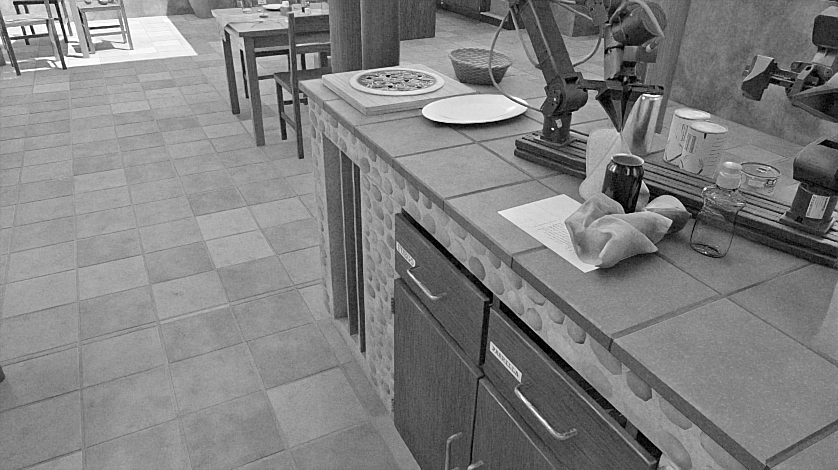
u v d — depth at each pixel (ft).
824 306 2.919
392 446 6.044
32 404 6.494
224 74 18.136
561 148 4.335
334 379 6.870
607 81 3.586
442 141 4.795
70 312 7.893
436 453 4.997
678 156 4.374
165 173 11.785
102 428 6.207
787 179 11.862
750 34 13.978
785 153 13.060
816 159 3.137
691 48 15.456
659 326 2.769
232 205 10.621
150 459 5.875
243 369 6.994
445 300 4.220
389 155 4.545
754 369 2.525
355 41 7.583
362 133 4.953
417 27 22.559
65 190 11.070
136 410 6.426
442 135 4.914
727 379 2.471
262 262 9.003
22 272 8.702
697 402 2.357
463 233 3.862
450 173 4.251
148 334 7.520
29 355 7.173
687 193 3.704
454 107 5.465
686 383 2.448
